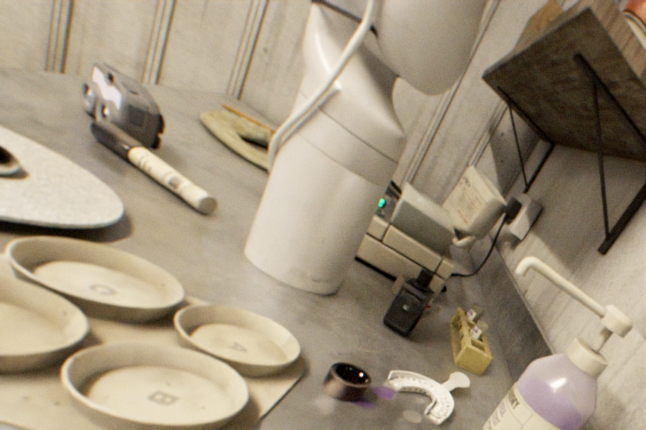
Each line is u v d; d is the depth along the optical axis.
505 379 0.573
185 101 0.600
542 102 0.660
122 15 0.705
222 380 0.243
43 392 0.183
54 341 0.201
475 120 0.974
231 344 0.277
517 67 0.589
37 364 0.185
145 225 0.322
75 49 0.711
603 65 0.375
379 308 0.484
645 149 0.480
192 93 0.650
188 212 0.377
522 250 0.816
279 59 0.802
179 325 0.244
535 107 0.728
